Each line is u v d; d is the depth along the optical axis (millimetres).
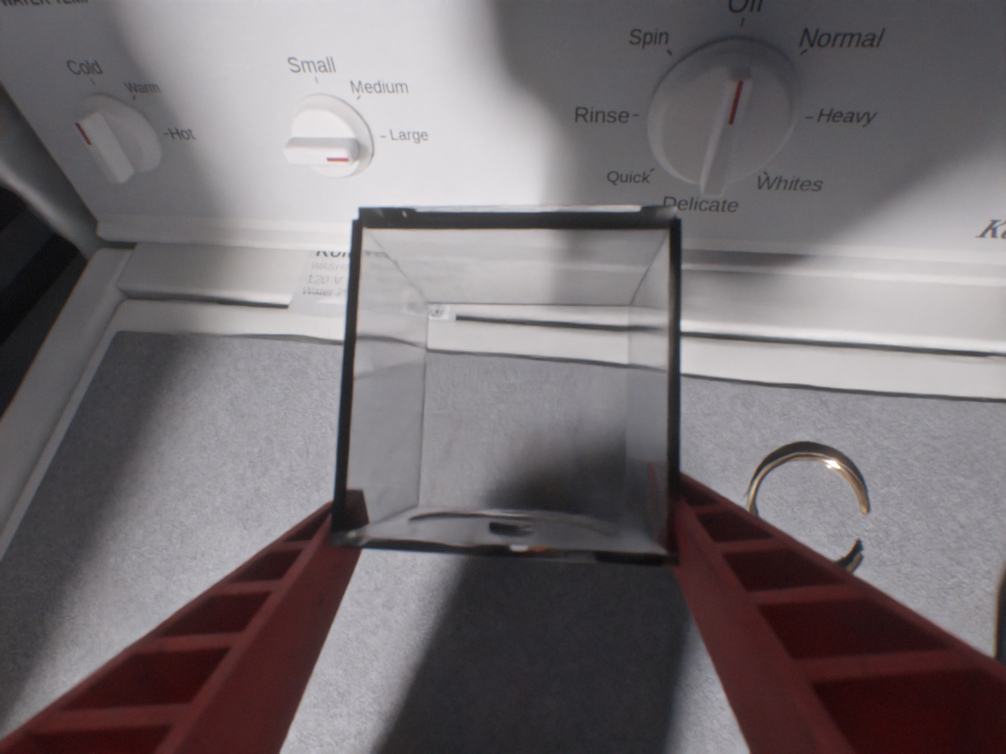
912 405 285
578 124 287
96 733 76
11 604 288
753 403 294
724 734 232
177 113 319
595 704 242
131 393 338
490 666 252
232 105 310
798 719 66
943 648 73
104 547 296
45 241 468
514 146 302
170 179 356
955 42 234
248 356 339
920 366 297
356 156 302
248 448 311
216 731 78
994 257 304
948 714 71
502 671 251
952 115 255
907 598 247
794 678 70
